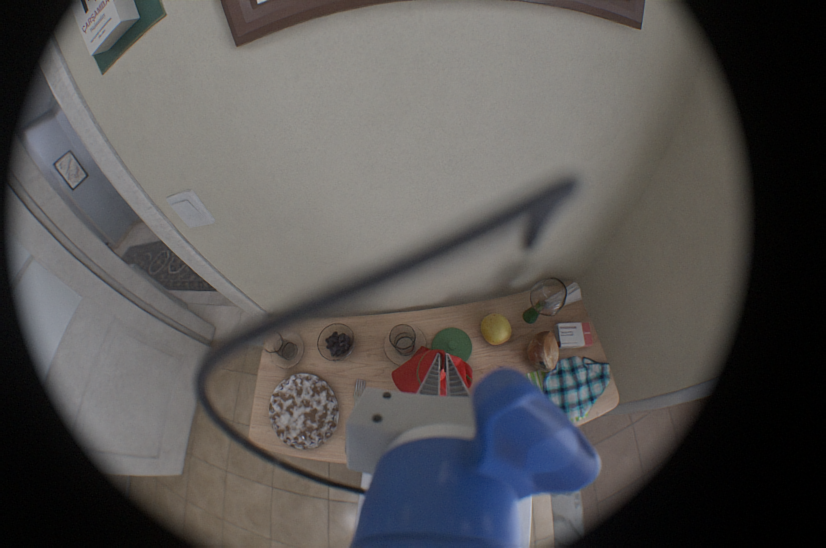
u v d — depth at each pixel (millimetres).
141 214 337
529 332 499
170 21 144
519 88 226
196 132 251
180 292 1721
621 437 491
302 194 340
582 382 350
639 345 320
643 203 336
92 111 184
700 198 182
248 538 408
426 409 118
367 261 468
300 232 402
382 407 121
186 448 752
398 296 589
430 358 260
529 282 583
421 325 584
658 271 294
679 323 216
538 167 307
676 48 122
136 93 191
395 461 72
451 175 321
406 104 248
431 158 301
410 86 233
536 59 197
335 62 211
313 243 424
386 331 589
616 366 385
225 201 343
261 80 217
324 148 287
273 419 425
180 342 1043
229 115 242
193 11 145
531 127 261
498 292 611
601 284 497
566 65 195
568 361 408
